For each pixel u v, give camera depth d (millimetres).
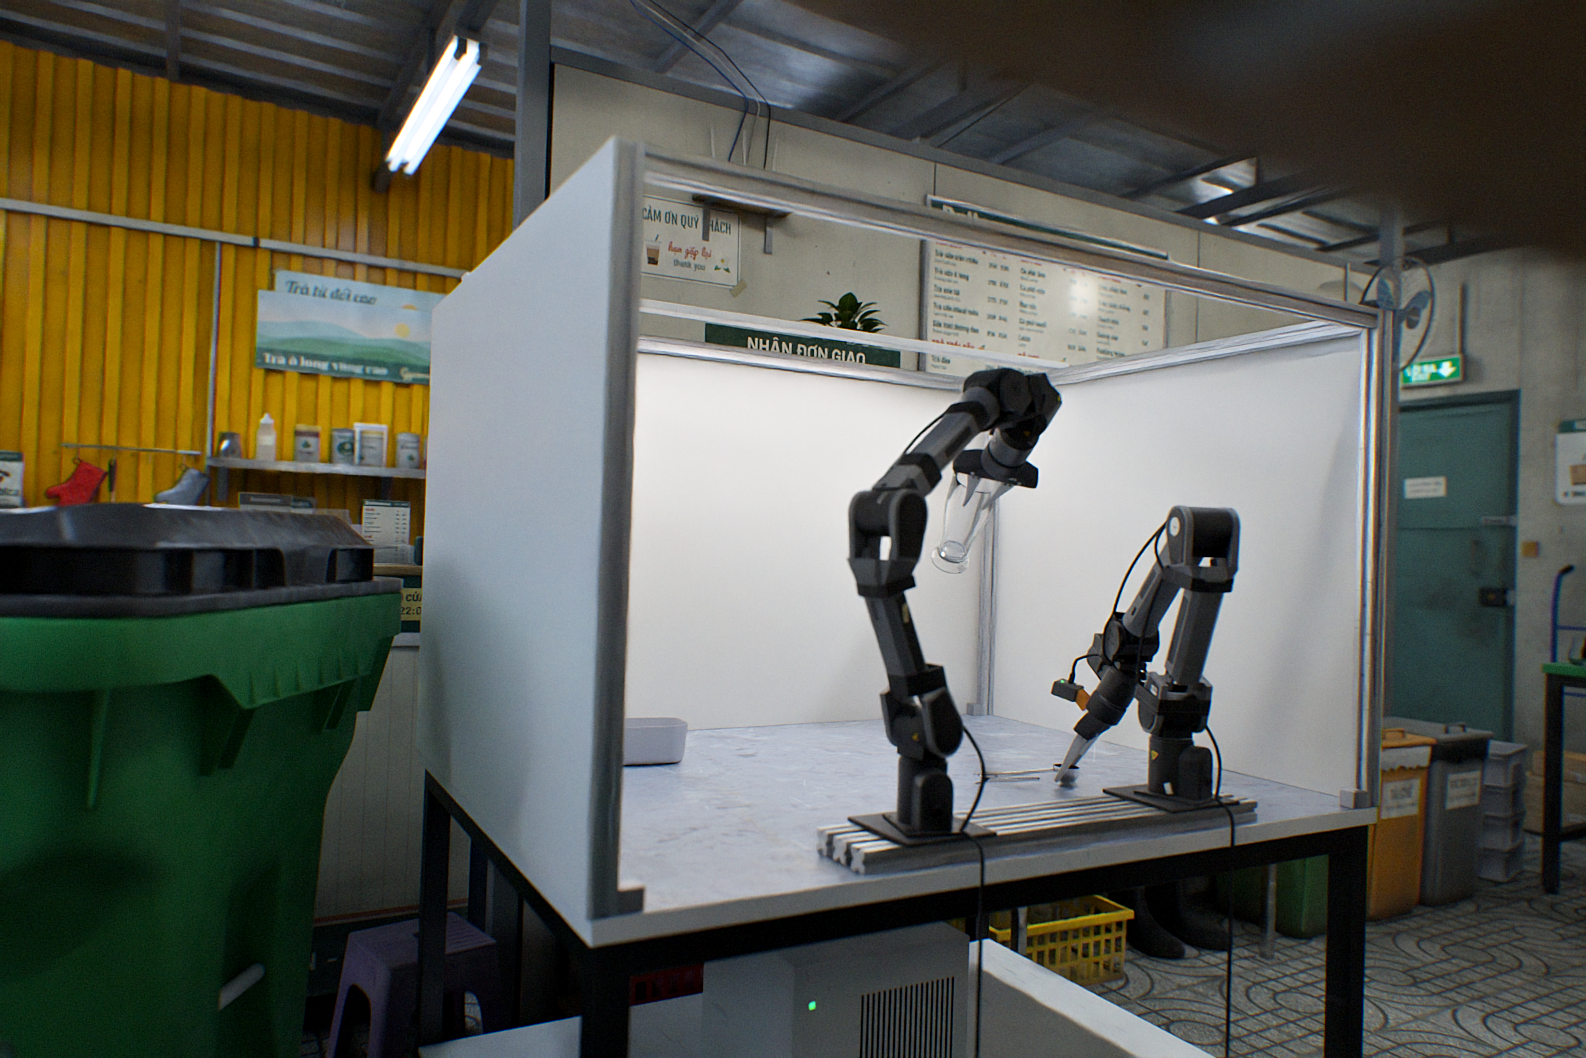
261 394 4371
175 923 1286
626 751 1836
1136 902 3199
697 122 2676
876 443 2447
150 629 1135
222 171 4319
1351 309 1696
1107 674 1759
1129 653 1720
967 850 1346
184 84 4294
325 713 1599
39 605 1079
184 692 1265
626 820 1485
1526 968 3097
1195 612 1511
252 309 4374
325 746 1651
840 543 2400
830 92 4116
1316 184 236
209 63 4160
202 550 1277
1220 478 2023
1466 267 5511
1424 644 5660
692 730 2223
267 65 4174
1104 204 3379
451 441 1774
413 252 4688
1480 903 3686
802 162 2828
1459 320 5520
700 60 3938
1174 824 1520
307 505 4451
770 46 3803
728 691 2265
